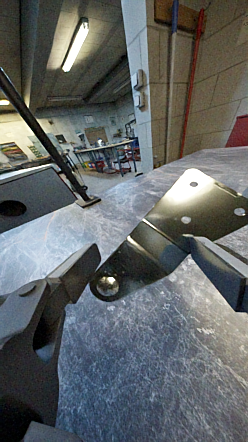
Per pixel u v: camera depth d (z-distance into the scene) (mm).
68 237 201
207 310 90
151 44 565
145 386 68
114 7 1549
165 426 58
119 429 59
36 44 1556
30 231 244
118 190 342
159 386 67
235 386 63
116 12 1615
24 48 1746
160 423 59
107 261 64
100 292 61
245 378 64
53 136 4656
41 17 1271
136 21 530
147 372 72
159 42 580
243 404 58
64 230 222
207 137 1010
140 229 72
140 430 58
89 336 91
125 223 202
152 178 371
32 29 1415
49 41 1557
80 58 2282
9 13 1357
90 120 5107
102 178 3116
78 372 77
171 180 325
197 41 633
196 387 65
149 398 65
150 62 604
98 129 5472
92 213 256
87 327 95
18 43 1720
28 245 205
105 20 1686
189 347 77
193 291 102
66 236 205
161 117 827
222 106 830
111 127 5782
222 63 712
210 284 103
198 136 1050
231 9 589
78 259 59
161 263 61
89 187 2659
